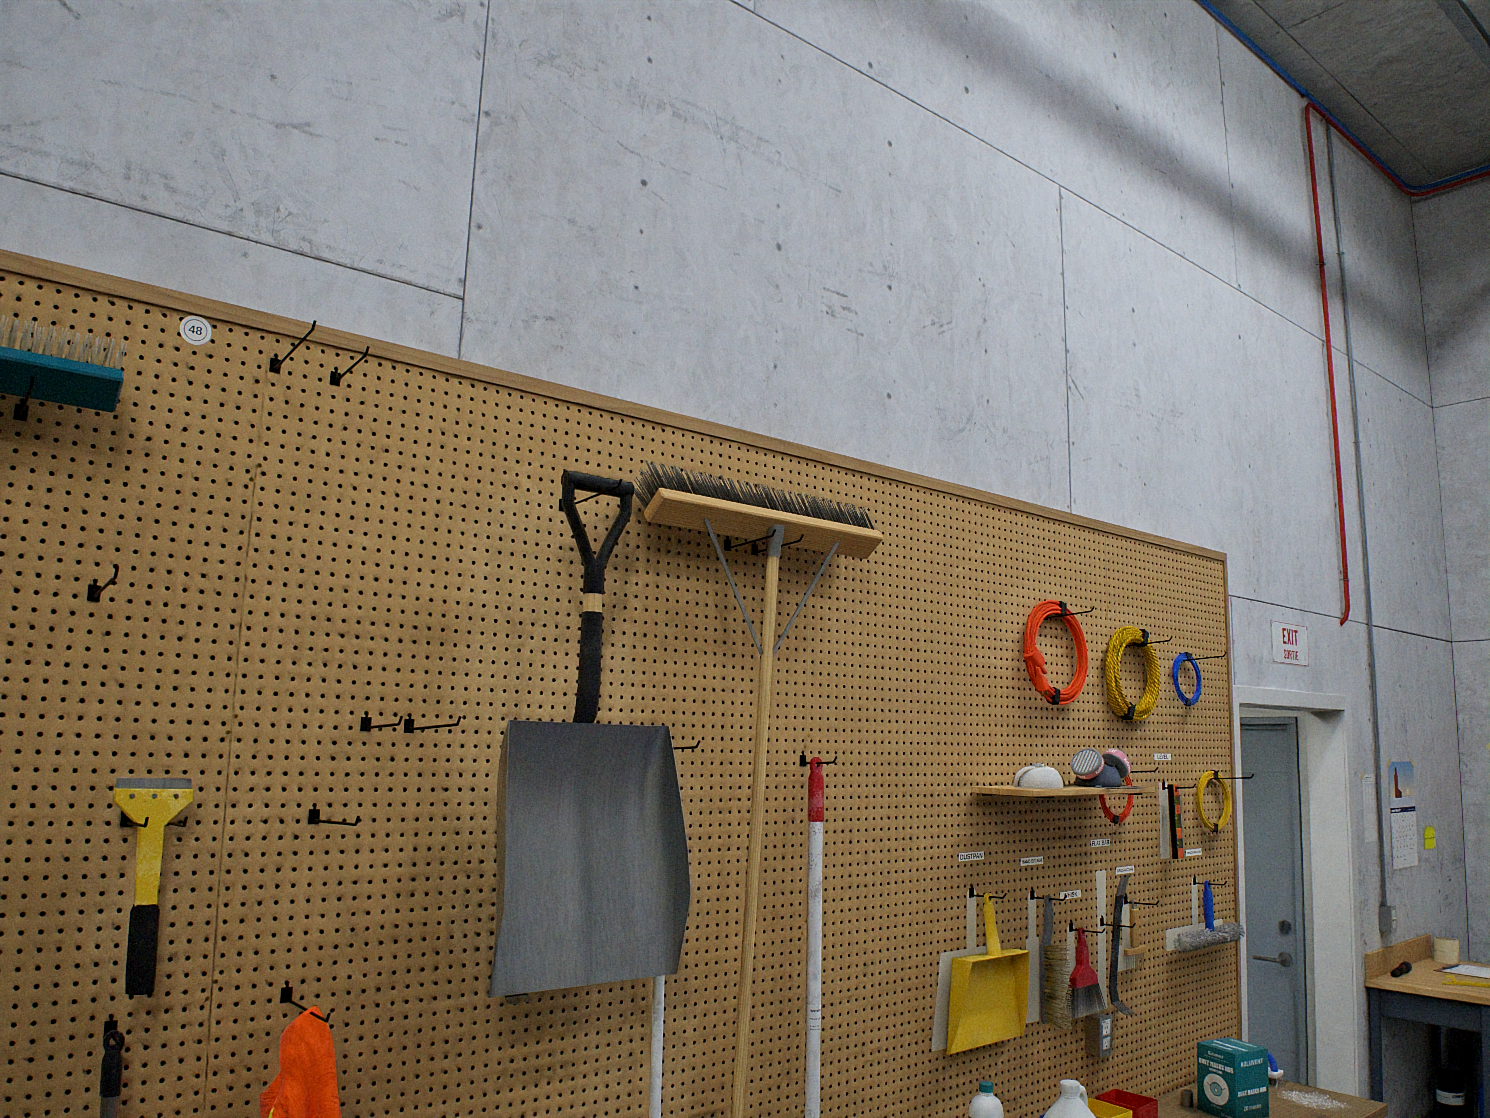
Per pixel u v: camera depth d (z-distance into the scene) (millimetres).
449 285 2013
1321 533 4343
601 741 1936
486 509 1984
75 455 1565
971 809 2740
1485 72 4576
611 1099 2007
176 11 1743
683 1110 2104
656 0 2411
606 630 2118
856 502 2598
